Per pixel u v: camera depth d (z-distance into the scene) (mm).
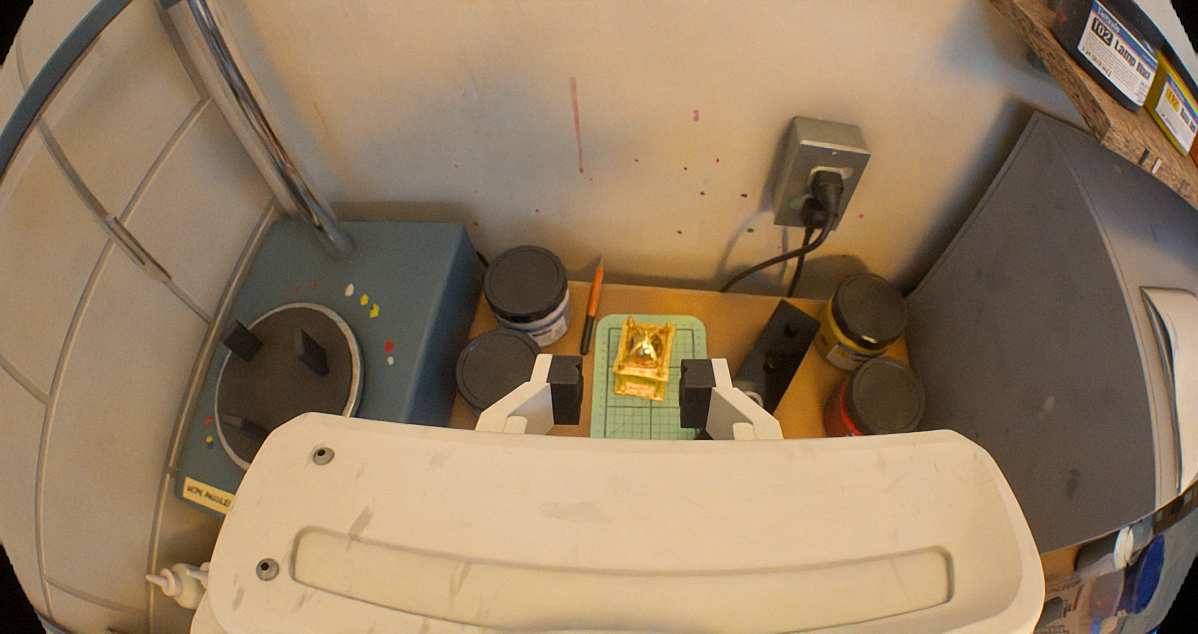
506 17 383
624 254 670
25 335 206
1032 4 231
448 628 76
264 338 474
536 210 610
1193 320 169
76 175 169
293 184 437
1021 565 68
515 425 135
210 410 454
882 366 485
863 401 467
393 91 461
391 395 462
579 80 439
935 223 526
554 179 560
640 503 103
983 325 412
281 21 375
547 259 572
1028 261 339
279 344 469
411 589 85
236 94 330
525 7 374
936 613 69
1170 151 152
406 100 472
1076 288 269
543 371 158
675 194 559
